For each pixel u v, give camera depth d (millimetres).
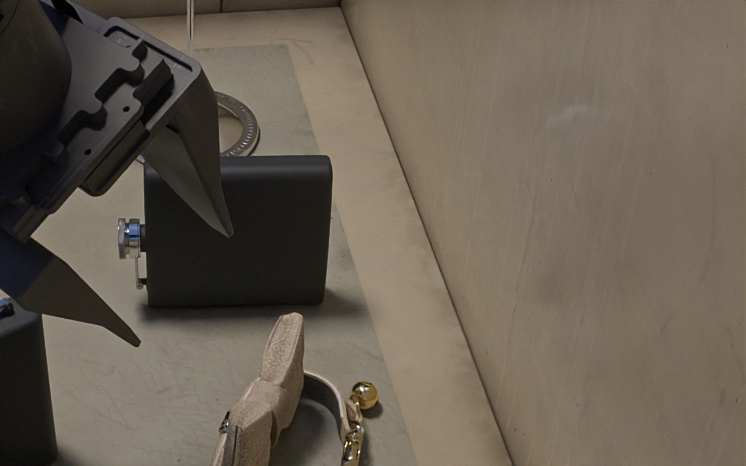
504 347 705
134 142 480
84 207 830
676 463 506
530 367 667
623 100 531
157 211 717
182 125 494
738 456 456
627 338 546
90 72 477
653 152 508
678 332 498
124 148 477
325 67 969
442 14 769
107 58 479
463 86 741
